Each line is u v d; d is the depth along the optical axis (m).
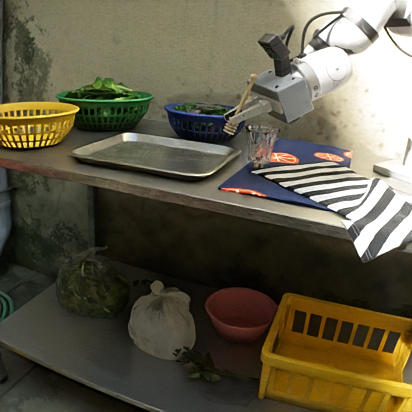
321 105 1.181
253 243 1.405
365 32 0.680
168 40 1.277
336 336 1.172
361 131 1.163
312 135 1.220
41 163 0.833
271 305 1.267
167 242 1.529
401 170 0.942
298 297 1.178
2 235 1.718
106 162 0.827
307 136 1.226
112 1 1.296
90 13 1.338
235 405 0.984
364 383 0.872
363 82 1.116
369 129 1.153
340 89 1.146
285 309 1.168
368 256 0.610
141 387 1.016
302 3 1.100
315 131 1.213
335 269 1.331
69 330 1.197
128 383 1.025
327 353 1.182
